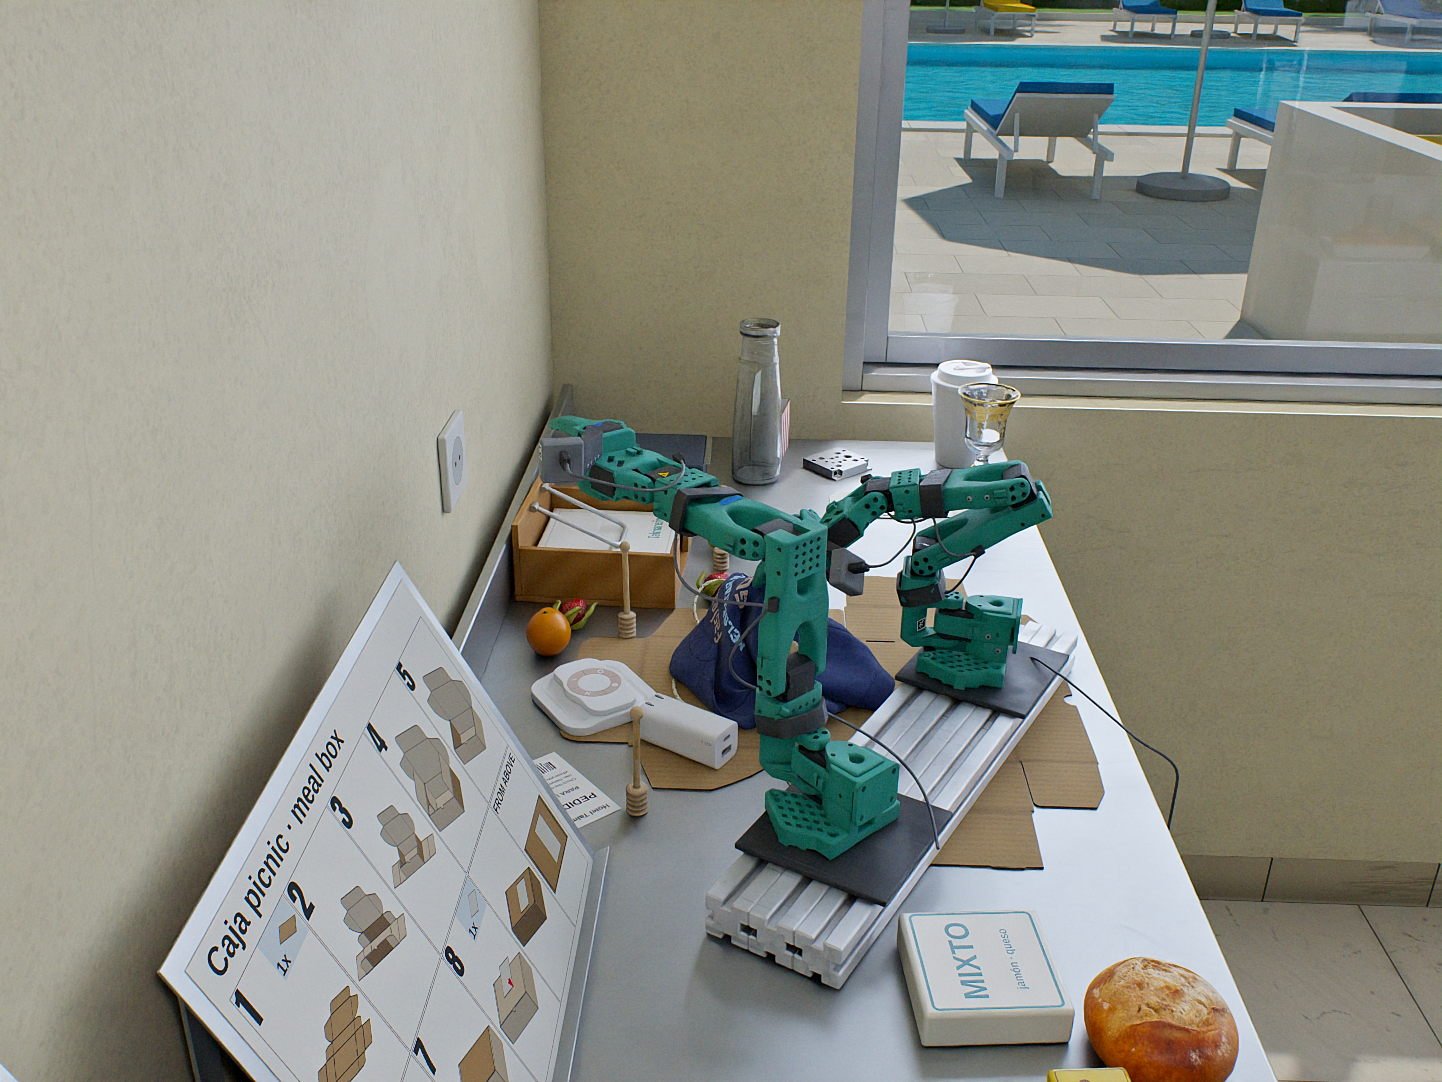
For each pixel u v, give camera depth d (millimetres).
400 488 1199
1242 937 2369
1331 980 2275
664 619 1537
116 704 672
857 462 1948
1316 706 2281
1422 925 2404
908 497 1273
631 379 2075
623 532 1633
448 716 1003
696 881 1122
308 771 808
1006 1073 940
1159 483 2118
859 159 1976
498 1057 870
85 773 642
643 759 1279
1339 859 2414
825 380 2065
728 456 2001
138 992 705
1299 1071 2094
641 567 1538
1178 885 1126
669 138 1919
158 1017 730
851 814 1072
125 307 670
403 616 1003
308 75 928
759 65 1873
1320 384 2098
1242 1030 980
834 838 1072
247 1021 671
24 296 578
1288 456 2091
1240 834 2398
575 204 1964
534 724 1335
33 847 597
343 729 863
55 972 619
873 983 1018
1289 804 2367
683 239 1980
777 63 1871
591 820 1194
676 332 2041
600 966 1030
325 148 969
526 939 971
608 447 1198
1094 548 2170
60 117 603
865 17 1893
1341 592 2188
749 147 1921
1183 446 2090
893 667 1442
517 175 1728
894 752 1225
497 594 1487
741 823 1194
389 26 1124
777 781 1253
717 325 2034
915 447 2045
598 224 1975
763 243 1979
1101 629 2232
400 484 1199
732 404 2087
